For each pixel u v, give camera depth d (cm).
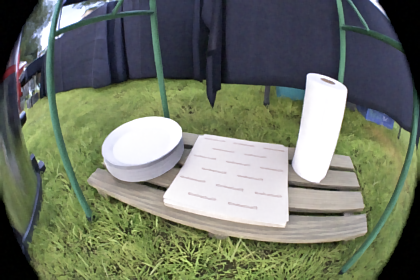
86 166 52.3
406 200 18.1
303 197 37.2
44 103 146.0
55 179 46.5
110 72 114.5
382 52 33.1
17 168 22.2
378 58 36.6
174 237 33.8
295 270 25.4
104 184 42.6
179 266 29.6
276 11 49.4
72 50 124.9
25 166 29.1
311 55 52.3
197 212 36.0
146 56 119.8
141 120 57.8
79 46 121.0
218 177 42.5
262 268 27.6
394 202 10.0
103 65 111.3
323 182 39.9
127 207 38.9
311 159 38.5
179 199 37.5
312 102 34.3
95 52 109.6
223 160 47.4
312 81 32.8
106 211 36.7
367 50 38.9
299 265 26.1
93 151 58.6
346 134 63.6
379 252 14.7
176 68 115.9
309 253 28.2
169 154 43.3
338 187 38.3
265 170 43.5
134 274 26.8
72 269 21.6
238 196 37.6
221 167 45.3
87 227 32.8
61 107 108.4
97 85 117.5
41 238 22.3
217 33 54.4
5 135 14.6
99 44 106.5
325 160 36.7
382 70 38.0
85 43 118.0
